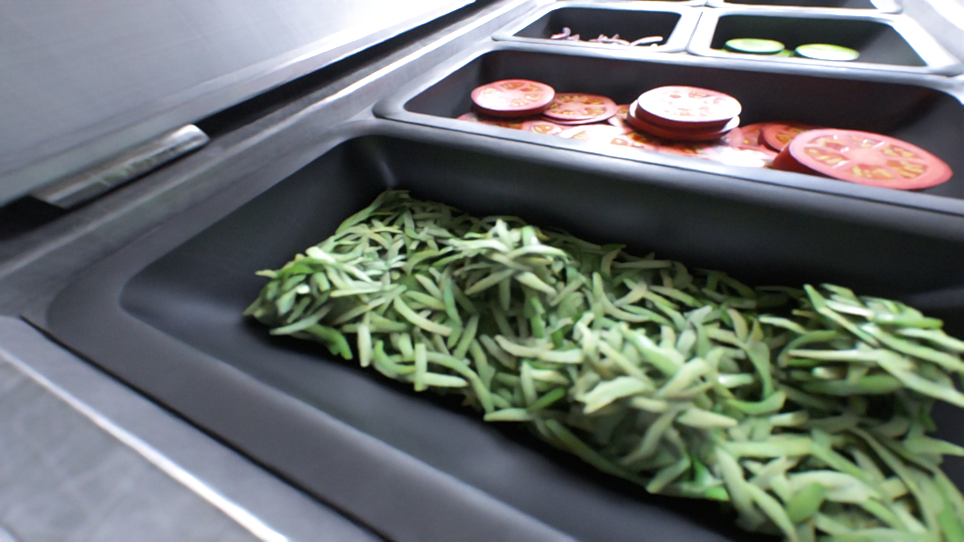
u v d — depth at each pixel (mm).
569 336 124
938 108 162
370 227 166
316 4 169
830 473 87
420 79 190
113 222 101
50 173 92
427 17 197
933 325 89
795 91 187
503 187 153
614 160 127
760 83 190
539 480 77
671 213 129
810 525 83
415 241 153
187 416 69
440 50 205
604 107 211
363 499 58
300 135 145
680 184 116
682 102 183
